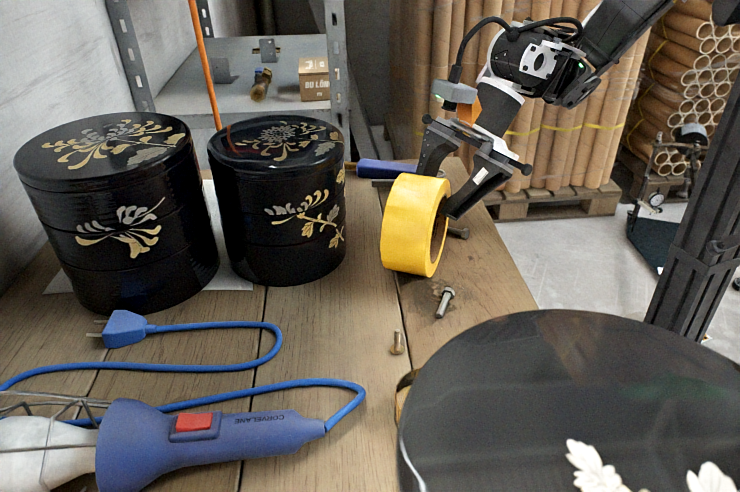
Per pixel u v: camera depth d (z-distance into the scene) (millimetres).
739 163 644
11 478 355
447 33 1847
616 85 2007
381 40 2991
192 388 476
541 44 563
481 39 1886
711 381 243
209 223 591
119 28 945
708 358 255
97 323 534
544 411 230
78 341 530
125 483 360
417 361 498
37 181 467
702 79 2131
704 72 2131
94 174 469
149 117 576
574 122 2111
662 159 2318
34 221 669
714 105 2209
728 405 232
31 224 663
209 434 372
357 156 2898
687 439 218
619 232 2209
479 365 253
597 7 714
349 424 441
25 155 503
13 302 584
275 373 489
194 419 379
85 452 371
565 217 2301
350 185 800
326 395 466
